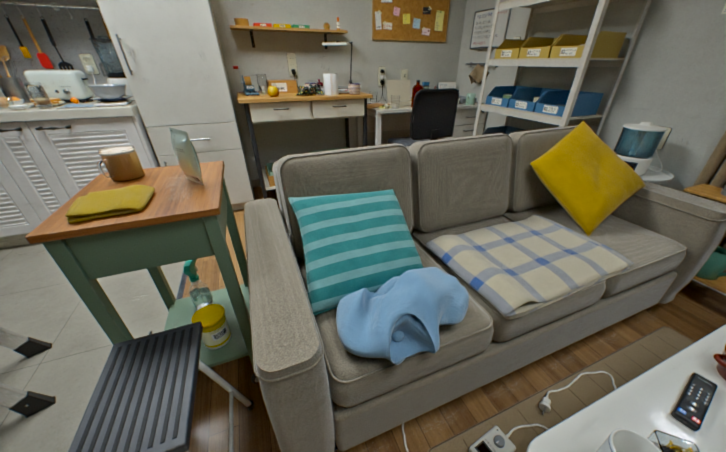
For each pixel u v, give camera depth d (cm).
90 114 170.0
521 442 93.7
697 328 135.3
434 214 120.6
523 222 132.3
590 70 193.8
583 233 125.2
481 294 90.3
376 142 253.5
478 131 288.0
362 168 102.7
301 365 56.2
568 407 103.3
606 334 132.0
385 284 85.3
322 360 61.1
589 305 104.5
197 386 109.9
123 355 70.4
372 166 104.0
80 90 186.6
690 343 127.3
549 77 220.2
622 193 124.1
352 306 75.1
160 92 181.4
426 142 113.4
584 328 111.1
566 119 176.0
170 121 190.3
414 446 93.1
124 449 53.3
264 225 100.6
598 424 61.6
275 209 111.7
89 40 195.8
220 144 207.9
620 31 175.0
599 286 100.3
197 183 87.9
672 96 159.5
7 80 178.2
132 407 59.9
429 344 72.2
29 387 109.2
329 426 70.2
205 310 102.3
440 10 273.4
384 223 94.4
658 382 69.8
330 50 254.6
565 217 137.5
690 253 121.1
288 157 95.7
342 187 101.4
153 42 169.5
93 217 67.2
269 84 229.8
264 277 76.3
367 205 96.5
